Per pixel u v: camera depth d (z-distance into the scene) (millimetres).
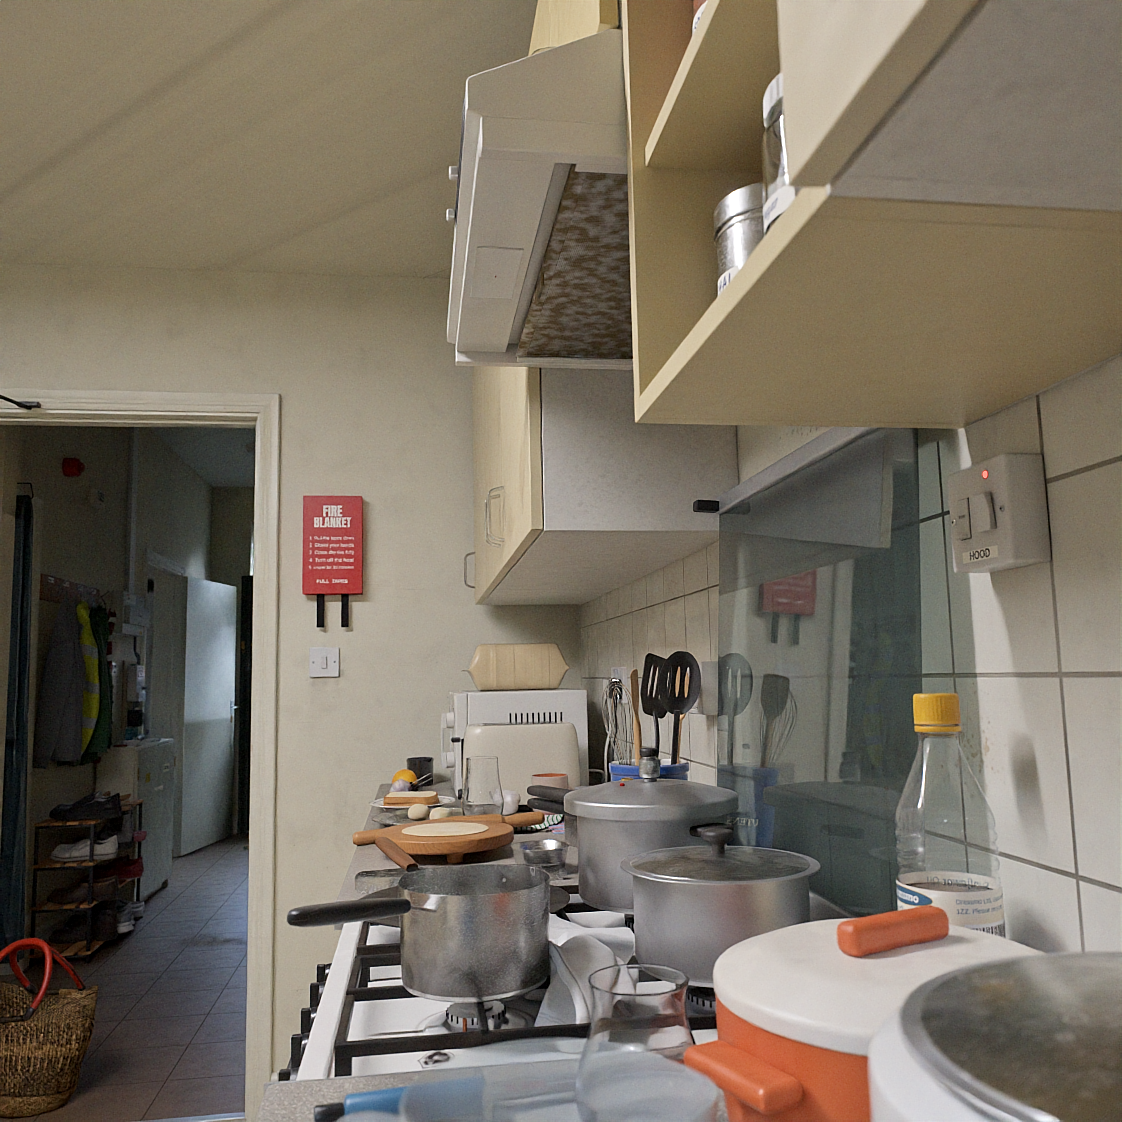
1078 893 721
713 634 1613
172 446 6737
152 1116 2731
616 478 1450
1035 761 771
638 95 844
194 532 7489
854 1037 505
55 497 4625
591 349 1393
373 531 2903
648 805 1129
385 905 792
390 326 2986
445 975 845
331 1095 701
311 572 2817
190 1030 3403
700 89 726
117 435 5583
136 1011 3613
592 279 1147
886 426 855
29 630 3593
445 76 2013
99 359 2847
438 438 2966
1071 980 363
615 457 1453
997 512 763
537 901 879
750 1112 551
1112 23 323
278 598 2839
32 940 2858
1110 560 686
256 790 2753
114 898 4371
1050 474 751
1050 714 752
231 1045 3253
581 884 1200
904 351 654
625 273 1132
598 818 1150
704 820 1161
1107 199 446
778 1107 504
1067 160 411
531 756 2160
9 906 3470
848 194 436
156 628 6983
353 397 2943
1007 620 807
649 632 2061
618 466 1452
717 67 700
